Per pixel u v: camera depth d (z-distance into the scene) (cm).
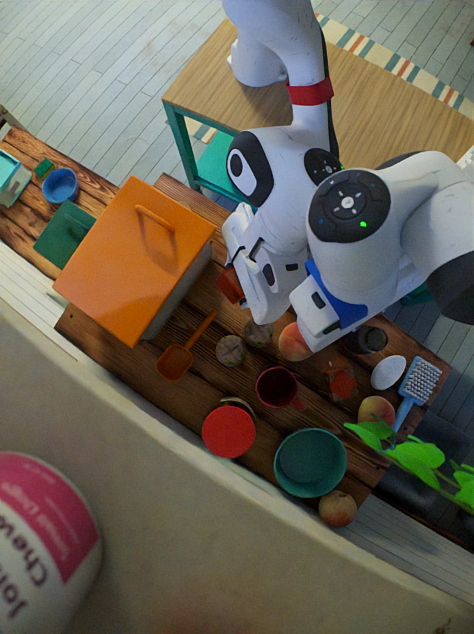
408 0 167.1
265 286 56.6
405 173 28.3
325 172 40.8
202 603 14.6
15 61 172.8
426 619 14.1
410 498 139.1
